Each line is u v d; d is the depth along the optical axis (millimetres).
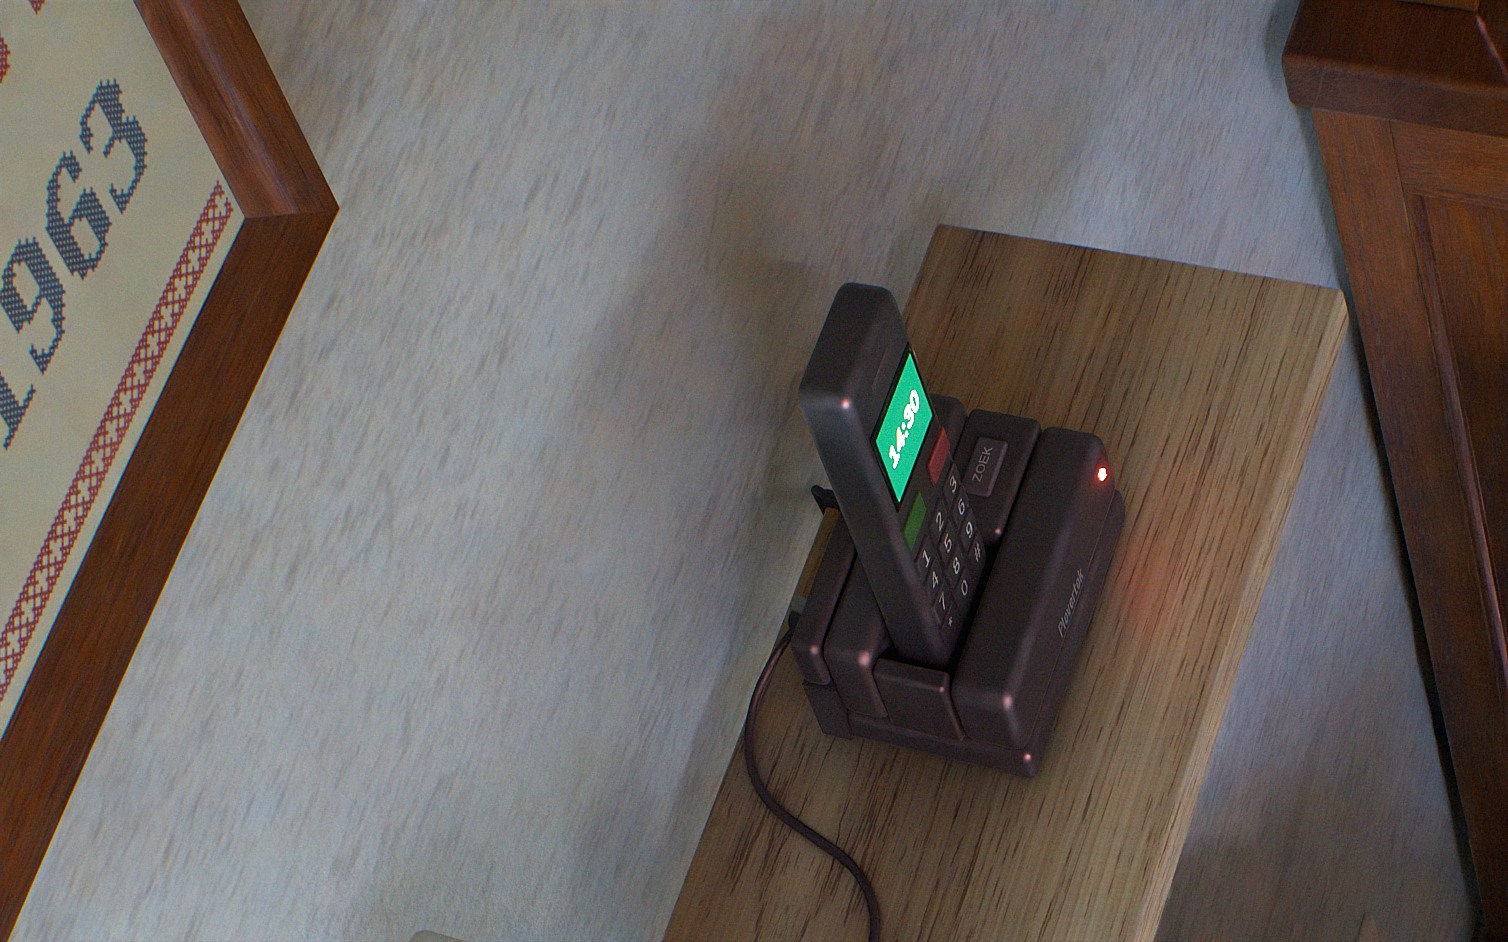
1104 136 1631
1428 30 1759
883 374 1169
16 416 913
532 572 1210
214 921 1061
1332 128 1845
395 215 1093
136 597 965
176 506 977
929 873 1268
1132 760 1264
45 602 939
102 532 956
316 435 1072
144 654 1006
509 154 1151
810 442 1396
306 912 1109
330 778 1110
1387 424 2032
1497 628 2150
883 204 1423
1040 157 1565
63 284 923
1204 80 1741
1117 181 1654
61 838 981
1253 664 1944
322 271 1060
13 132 891
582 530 1238
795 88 1335
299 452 1065
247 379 999
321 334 1066
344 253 1070
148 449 969
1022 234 1560
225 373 992
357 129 1065
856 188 1398
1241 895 1985
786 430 1374
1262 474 1307
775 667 1334
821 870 1283
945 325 1390
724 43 1277
